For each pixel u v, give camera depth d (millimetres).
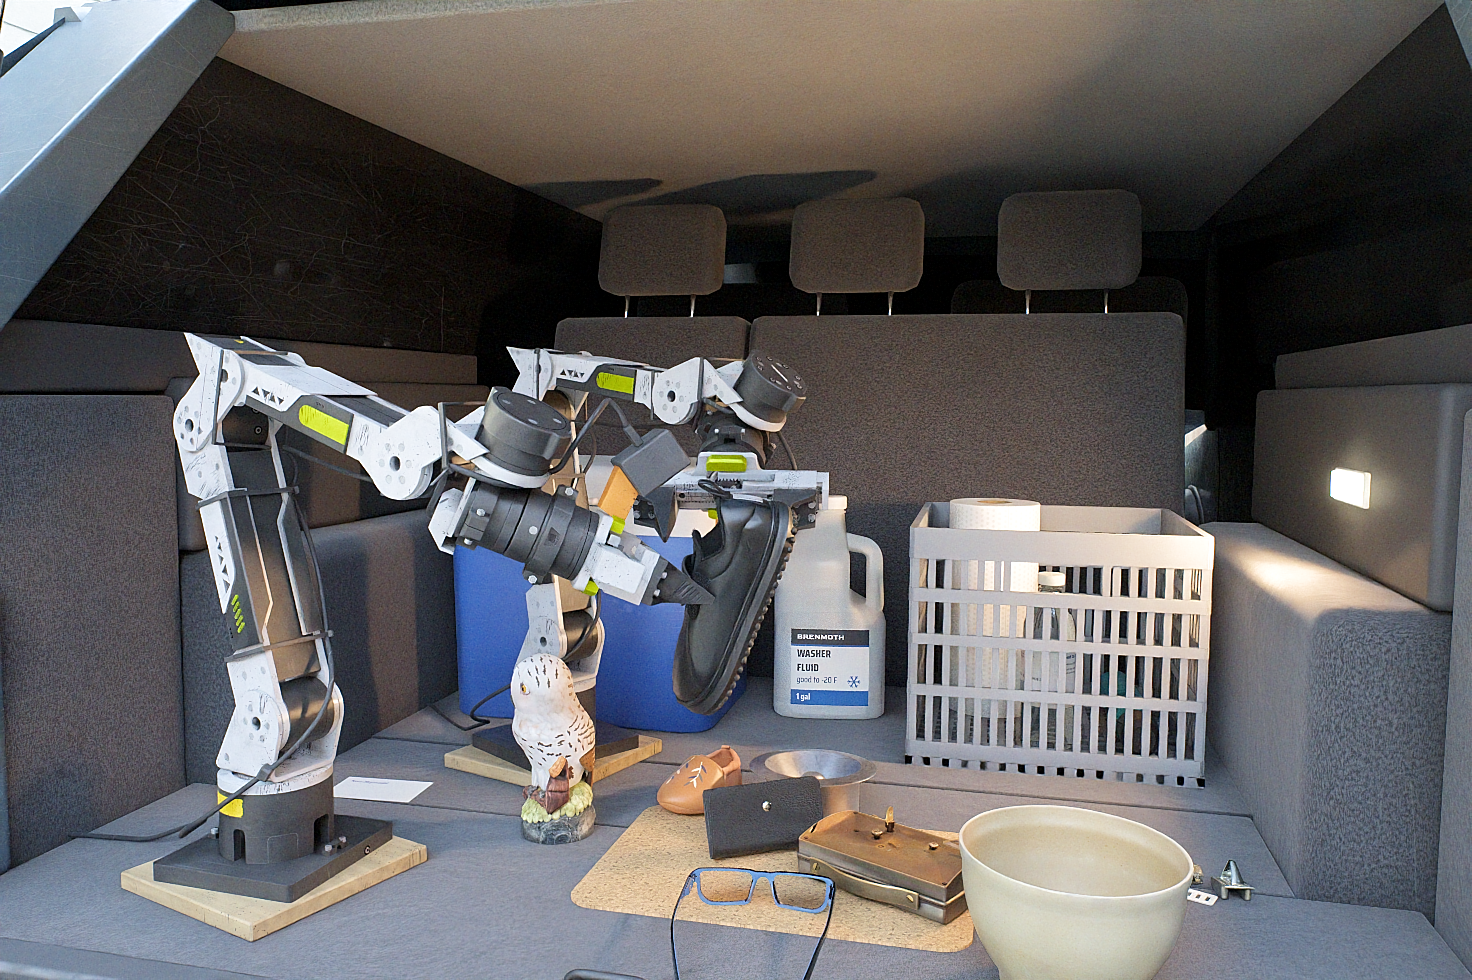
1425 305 1202
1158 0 1092
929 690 1276
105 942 857
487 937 870
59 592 1042
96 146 1034
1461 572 887
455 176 1862
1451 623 916
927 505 1532
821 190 2107
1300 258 1686
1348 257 1454
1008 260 1735
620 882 965
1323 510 1226
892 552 1677
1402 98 1219
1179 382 1632
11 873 979
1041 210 1731
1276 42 1216
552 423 804
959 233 2640
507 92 1443
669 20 1162
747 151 1778
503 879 975
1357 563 1102
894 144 1720
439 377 1743
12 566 992
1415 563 945
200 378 935
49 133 999
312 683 963
